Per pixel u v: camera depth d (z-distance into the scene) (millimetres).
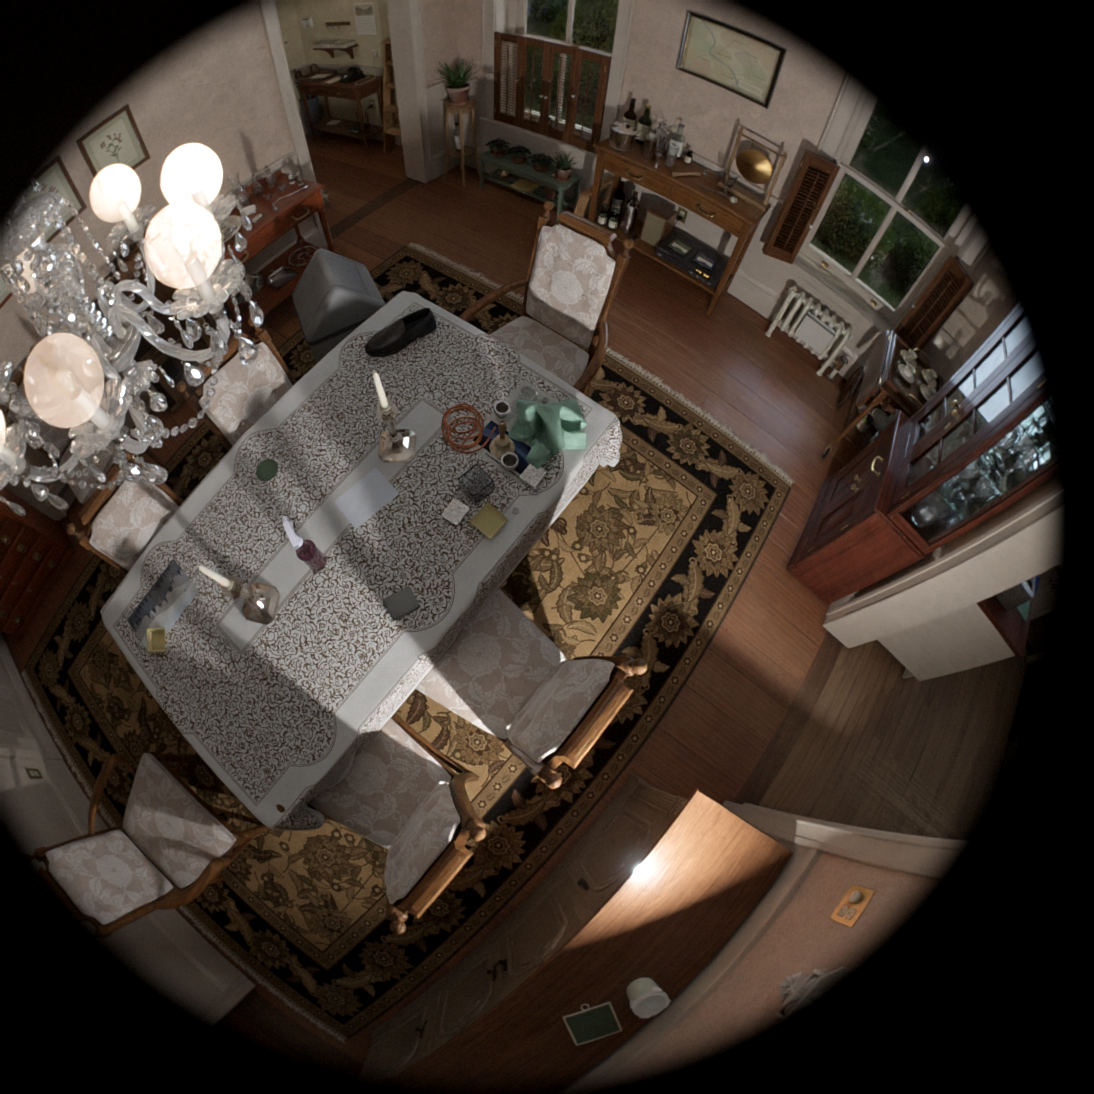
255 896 1762
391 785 1573
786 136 1809
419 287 2970
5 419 1634
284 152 2281
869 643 2193
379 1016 1535
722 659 2199
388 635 1497
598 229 1718
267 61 1659
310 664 1461
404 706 2131
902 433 1734
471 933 1746
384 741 1630
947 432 1324
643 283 3020
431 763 1618
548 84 2437
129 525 1498
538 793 1997
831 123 1524
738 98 1799
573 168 3009
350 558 1579
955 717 1985
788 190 1993
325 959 1656
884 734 2007
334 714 1410
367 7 2341
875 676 2127
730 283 2897
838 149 1709
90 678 2099
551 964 1110
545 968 1104
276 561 1574
